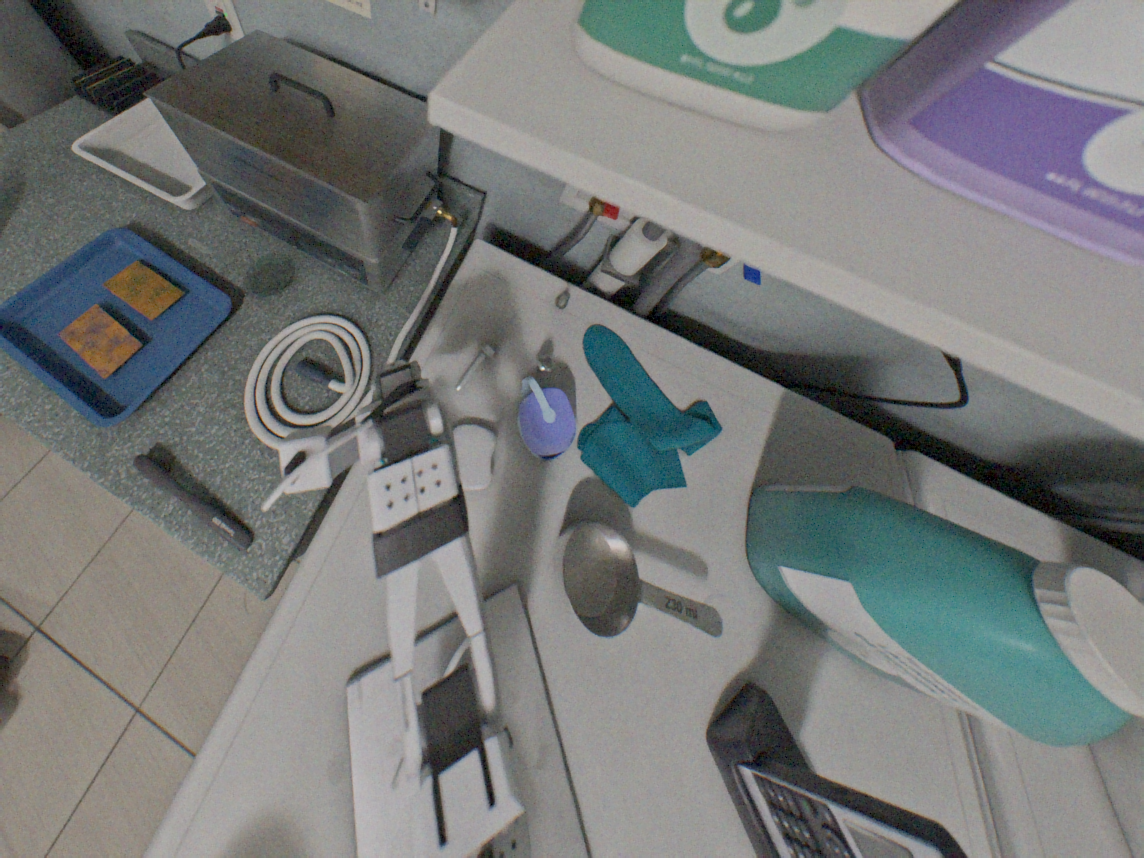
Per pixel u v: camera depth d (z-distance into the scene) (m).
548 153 0.170
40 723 0.827
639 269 0.635
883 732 0.383
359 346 0.597
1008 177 0.173
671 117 0.194
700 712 0.373
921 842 0.246
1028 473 0.649
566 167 0.172
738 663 0.397
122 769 0.809
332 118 0.501
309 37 0.653
